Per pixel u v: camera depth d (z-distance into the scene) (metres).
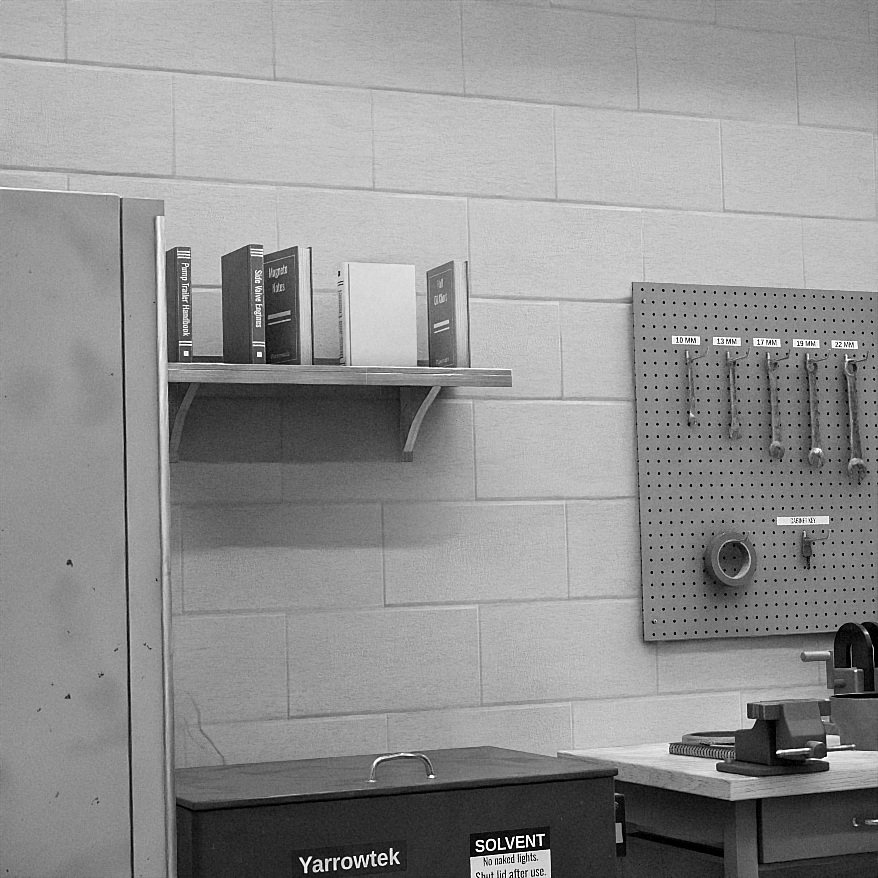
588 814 3.300
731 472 4.072
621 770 3.648
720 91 4.152
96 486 1.730
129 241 1.760
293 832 3.074
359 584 3.725
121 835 1.719
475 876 3.203
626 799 3.744
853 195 4.284
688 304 4.054
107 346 1.743
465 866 3.197
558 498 3.922
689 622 4.005
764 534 4.097
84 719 1.712
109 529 1.733
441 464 3.815
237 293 3.517
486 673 3.827
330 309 3.736
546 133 3.963
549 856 3.263
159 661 1.746
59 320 1.726
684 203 4.094
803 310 4.177
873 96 4.325
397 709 3.742
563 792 3.283
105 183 3.562
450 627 3.800
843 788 3.417
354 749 3.698
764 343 4.128
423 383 3.541
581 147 3.996
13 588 1.693
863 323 4.243
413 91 3.843
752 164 4.175
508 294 3.902
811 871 4.123
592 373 3.973
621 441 3.992
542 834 3.260
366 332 3.649
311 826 3.087
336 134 3.765
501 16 3.937
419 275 3.821
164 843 1.738
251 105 3.694
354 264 3.648
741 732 3.446
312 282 3.509
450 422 3.829
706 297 4.074
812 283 4.221
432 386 3.652
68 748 1.704
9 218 1.712
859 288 4.274
